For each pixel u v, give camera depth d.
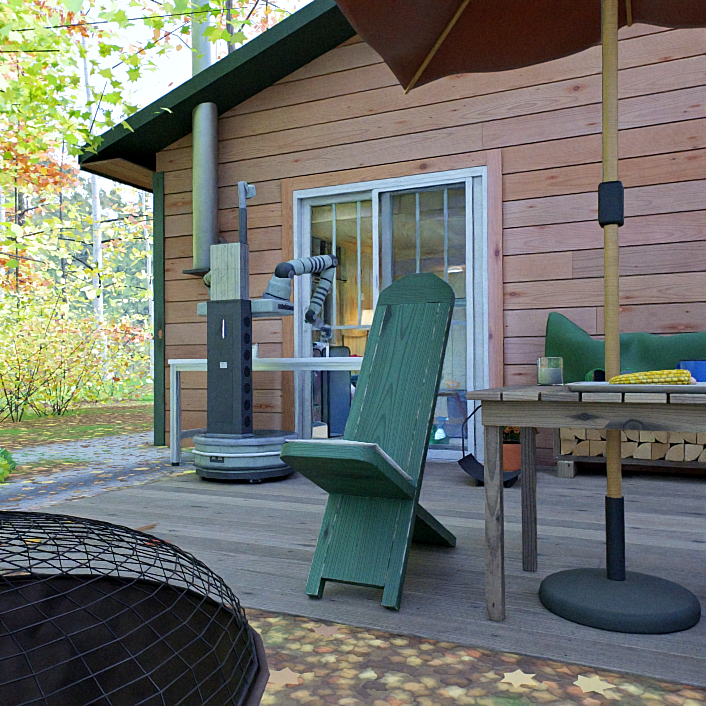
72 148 5.544
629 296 4.348
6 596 1.002
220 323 3.964
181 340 5.832
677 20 2.698
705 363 1.967
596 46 4.455
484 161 4.726
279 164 5.443
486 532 1.809
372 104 5.110
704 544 2.563
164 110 5.399
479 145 4.765
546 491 3.625
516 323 4.643
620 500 1.896
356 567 1.950
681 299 4.224
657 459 3.914
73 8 4.362
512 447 4.286
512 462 4.305
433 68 3.088
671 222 4.253
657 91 4.297
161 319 5.900
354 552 1.977
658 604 1.769
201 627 0.894
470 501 3.368
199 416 5.744
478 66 3.024
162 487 3.823
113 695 0.893
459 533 2.731
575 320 4.483
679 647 1.639
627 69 4.376
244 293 3.971
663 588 1.872
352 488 1.997
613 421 1.660
